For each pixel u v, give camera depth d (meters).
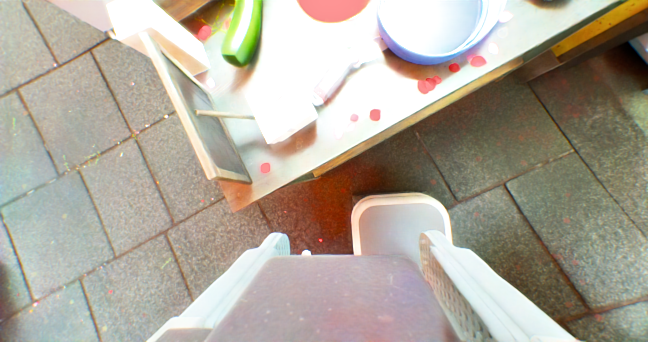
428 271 0.112
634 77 0.948
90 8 1.099
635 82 0.946
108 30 1.226
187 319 0.065
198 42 0.367
